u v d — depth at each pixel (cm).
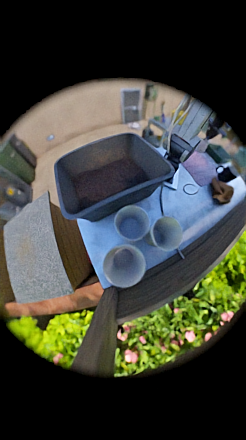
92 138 160.3
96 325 10.5
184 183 31.9
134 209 22.4
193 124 11.7
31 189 131.9
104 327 9.7
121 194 17.1
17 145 86.3
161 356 23.7
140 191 21.2
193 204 29.8
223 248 15.7
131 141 24.8
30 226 53.7
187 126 13.0
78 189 27.3
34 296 42.9
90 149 23.1
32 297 42.7
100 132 165.6
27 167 118.5
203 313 31.6
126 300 19.1
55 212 68.0
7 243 51.9
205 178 32.2
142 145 22.3
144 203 30.4
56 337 41.5
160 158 19.7
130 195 20.9
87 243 28.5
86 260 90.6
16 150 89.0
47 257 48.7
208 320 28.1
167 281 19.1
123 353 54.5
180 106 9.4
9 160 74.1
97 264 27.0
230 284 46.0
